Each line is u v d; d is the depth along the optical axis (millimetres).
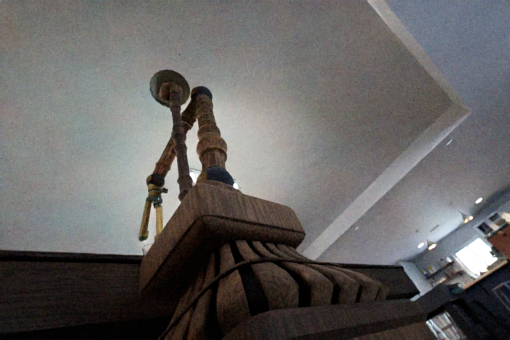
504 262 4620
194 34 1920
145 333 834
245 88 2338
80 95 1925
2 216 2340
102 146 2235
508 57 2862
